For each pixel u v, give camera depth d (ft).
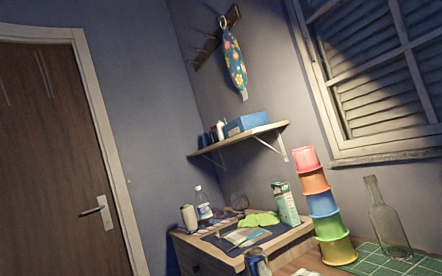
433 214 2.353
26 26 4.831
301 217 3.626
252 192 4.821
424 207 2.390
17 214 4.354
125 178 5.088
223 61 4.673
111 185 4.955
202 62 5.262
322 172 2.525
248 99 4.271
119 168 5.040
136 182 5.165
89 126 5.052
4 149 4.438
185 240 4.190
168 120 5.713
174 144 5.668
